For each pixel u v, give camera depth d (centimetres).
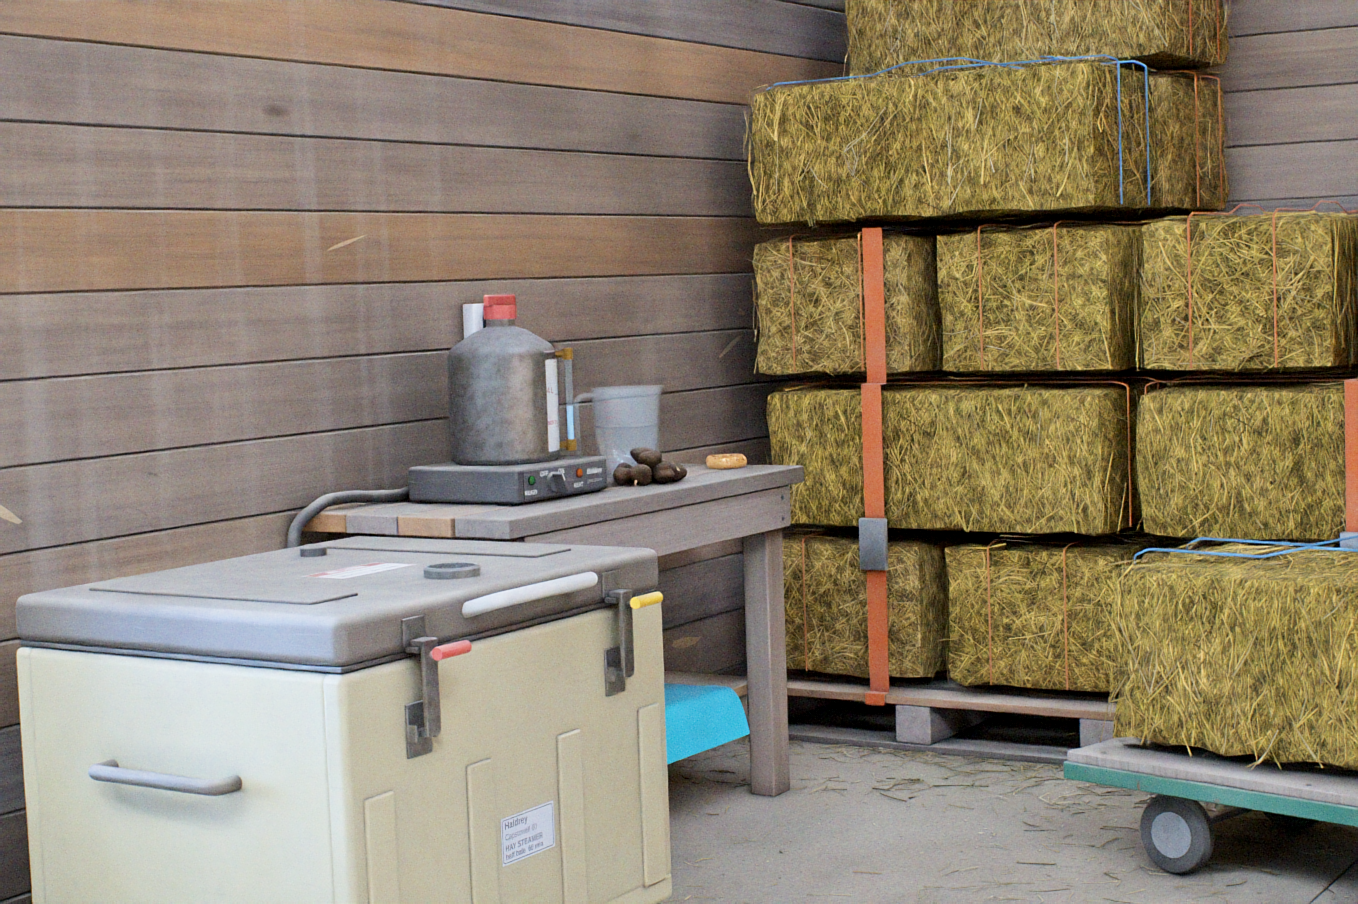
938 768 484.7
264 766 293.0
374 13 425.3
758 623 462.0
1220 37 535.4
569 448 416.3
